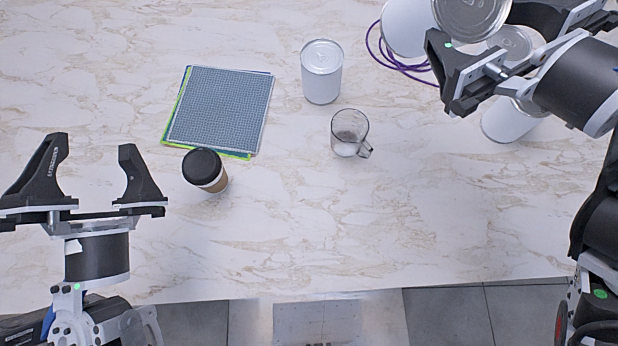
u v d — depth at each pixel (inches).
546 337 47.56
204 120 26.23
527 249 22.65
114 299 13.31
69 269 12.20
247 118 26.22
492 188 24.20
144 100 27.36
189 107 26.67
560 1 11.15
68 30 30.10
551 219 23.33
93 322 11.84
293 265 22.56
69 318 11.75
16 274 22.68
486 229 23.17
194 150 21.00
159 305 49.99
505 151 25.20
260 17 30.22
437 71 11.20
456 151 25.27
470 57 10.12
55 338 11.79
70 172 25.24
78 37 29.79
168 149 25.76
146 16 30.51
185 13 30.55
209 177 20.55
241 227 23.53
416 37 12.87
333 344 29.99
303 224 23.53
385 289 32.86
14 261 22.99
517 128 22.93
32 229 23.75
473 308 49.07
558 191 24.03
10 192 11.08
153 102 27.28
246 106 26.61
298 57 28.59
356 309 31.91
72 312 11.58
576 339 10.79
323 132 26.04
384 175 24.70
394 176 24.66
